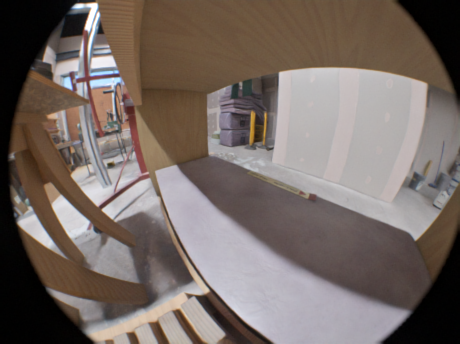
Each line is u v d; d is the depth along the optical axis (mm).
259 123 3397
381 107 447
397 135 383
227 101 2245
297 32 101
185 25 90
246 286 109
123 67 85
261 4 56
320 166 1155
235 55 217
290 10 56
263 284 111
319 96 913
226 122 2440
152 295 174
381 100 422
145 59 153
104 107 1599
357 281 61
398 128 358
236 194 350
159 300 166
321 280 94
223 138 2709
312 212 258
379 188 615
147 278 233
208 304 189
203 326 64
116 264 216
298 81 1011
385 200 552
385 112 429
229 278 122
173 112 497
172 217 242
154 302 150
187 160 659
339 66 156
